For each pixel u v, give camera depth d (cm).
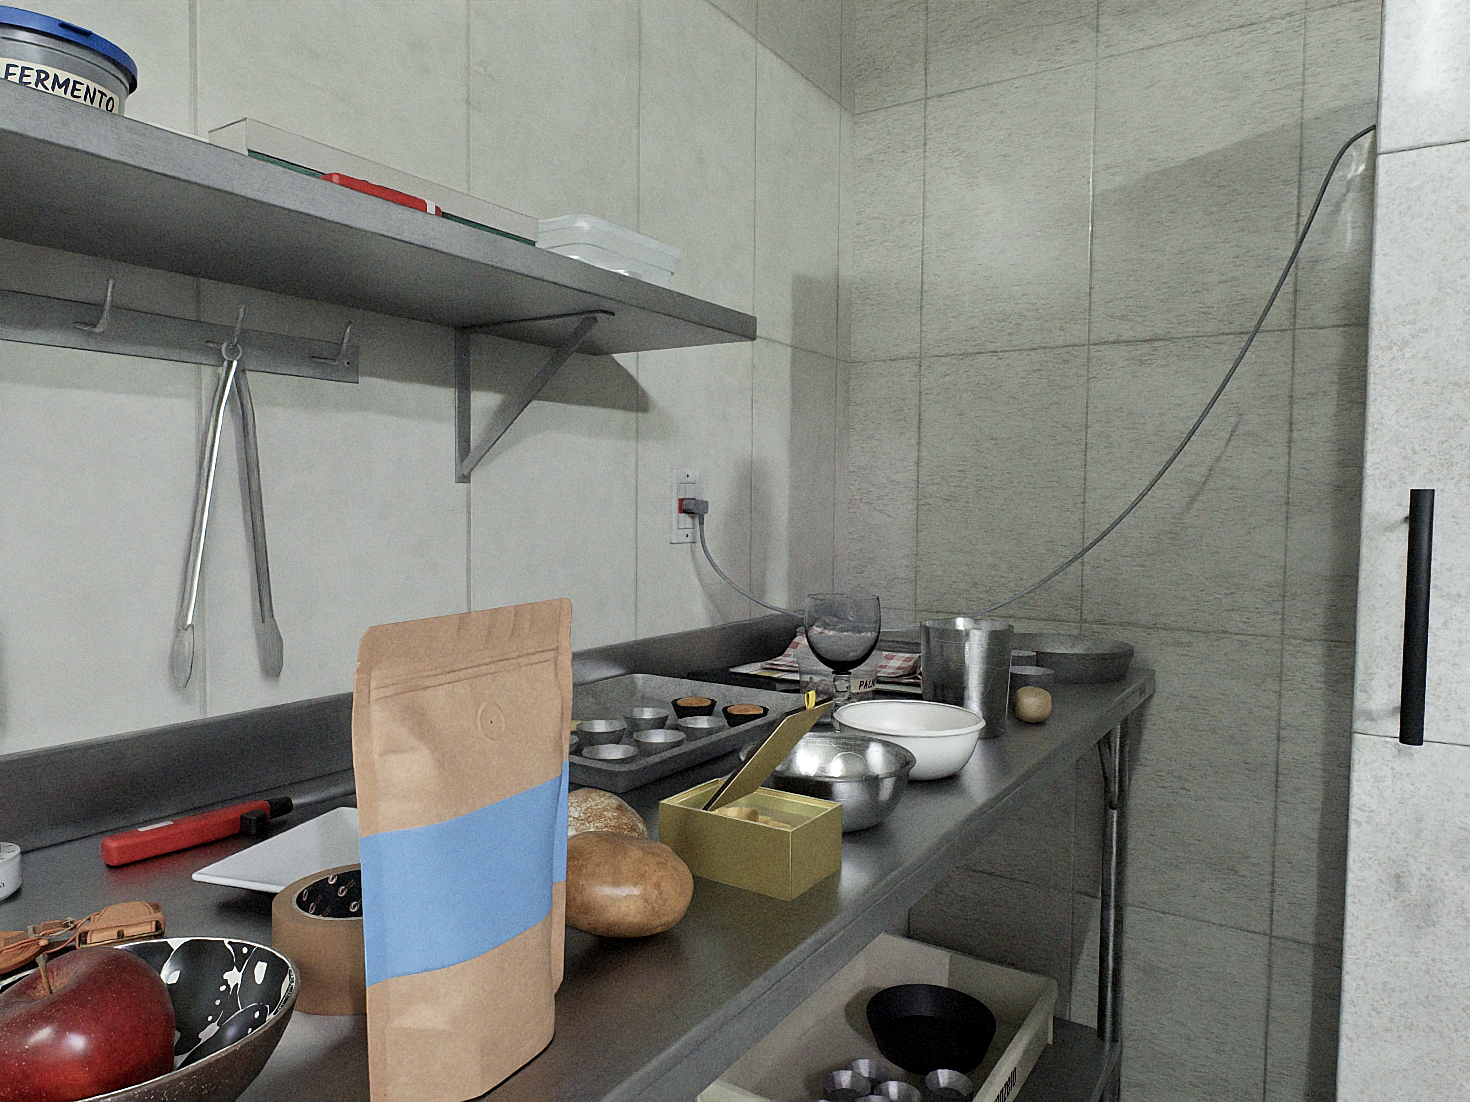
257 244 78.0
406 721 44.0
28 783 77.6
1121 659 156.6
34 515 79.7
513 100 122.3
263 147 74.3
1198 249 168.1
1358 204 155.3
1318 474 159.6
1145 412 173.7
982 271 188.9
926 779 99.2
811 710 73.1
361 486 105.7
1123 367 175.5
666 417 151.5
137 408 86.1
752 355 172.1
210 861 76.3
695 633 155.5
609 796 74.7
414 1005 45.0
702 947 62.5
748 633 169.1
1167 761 173.7
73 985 40.8
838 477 202.1
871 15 199.6
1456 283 88.0
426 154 111.4
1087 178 177.7
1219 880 169.8
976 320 189.9
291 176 68.7
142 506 86.7
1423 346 89.5
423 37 110.4
